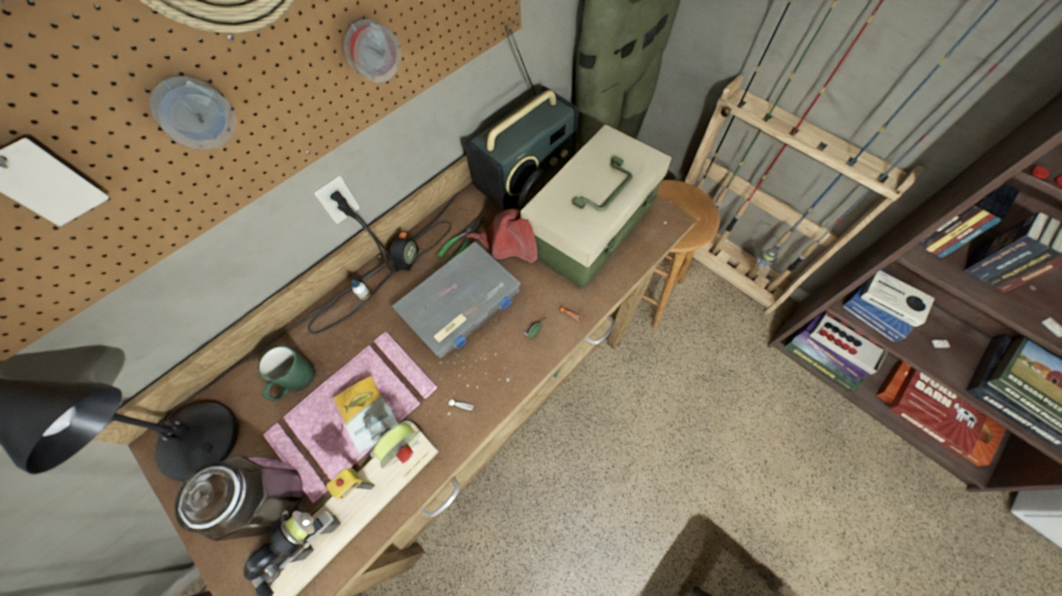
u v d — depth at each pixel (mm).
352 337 1058
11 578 993
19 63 506
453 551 1624
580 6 1199
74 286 692
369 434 943
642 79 1465
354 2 734
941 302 1546
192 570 1539
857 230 1501
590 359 1955
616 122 1512
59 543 1031
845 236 1549
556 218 978
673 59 1688
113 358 841
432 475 910
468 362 1022
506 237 1074
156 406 943
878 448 1757
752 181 1807
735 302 2070
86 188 596
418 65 904
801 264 1917
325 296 1111
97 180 628
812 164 1575
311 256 1047
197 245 822
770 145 1642
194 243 816
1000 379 1333
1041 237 1064
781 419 1817
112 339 816
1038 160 946
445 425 956
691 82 1699
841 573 1567
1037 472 1473
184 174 708
